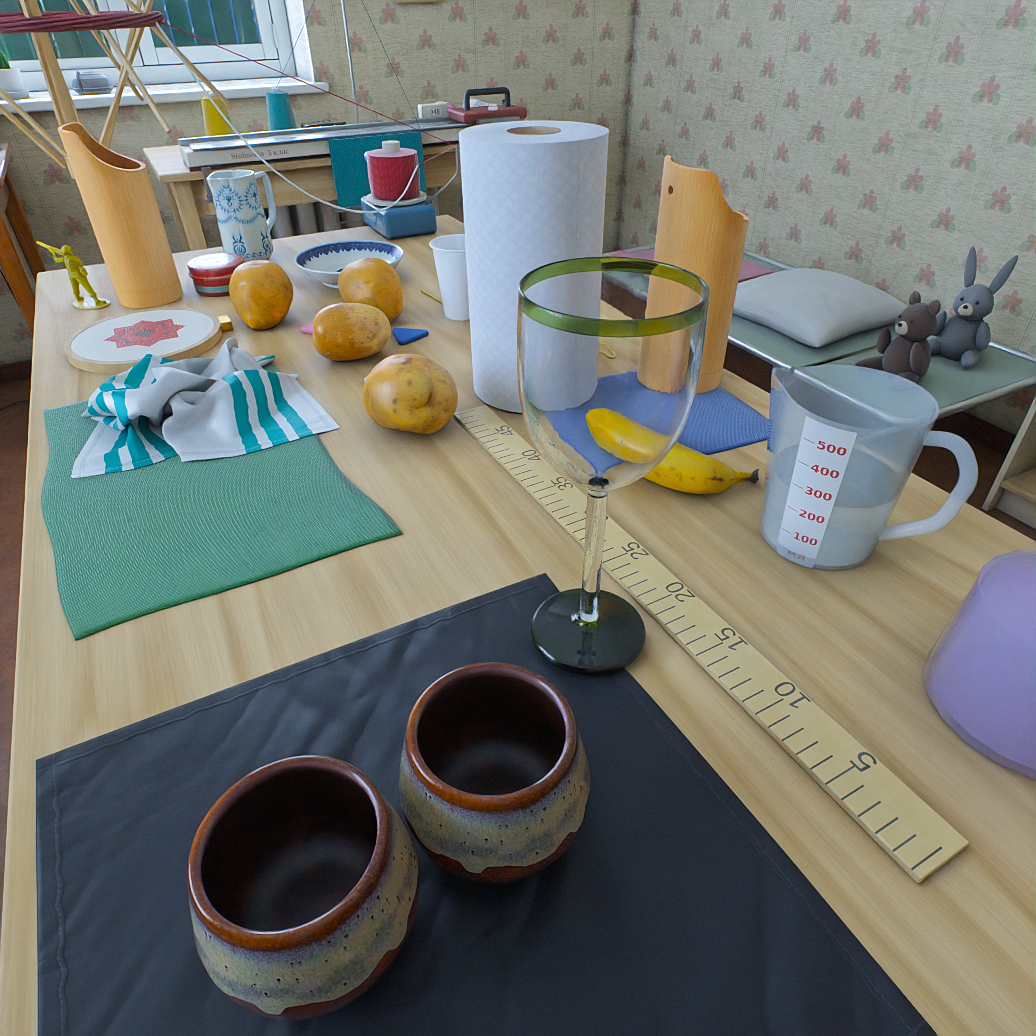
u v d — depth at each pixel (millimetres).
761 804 350
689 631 438
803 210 2443
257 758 374
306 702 403
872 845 333
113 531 532
